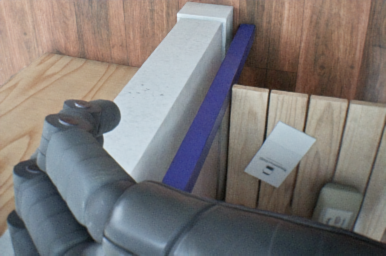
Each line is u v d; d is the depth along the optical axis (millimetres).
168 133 852
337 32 1219
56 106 1290
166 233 73
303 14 1235
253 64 1350
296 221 72
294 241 67
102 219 81
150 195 80
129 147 739
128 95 892
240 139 1032
